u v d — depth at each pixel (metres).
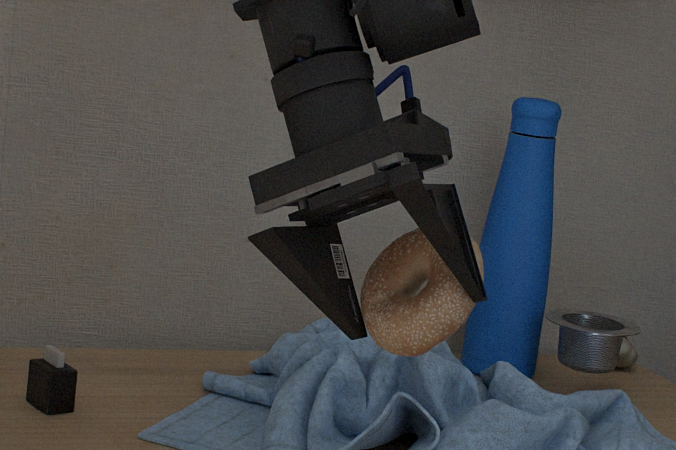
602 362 1.249
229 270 1.311
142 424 1.070
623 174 1.448
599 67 1.411
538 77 1.388
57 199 1.238
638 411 1.207
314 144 0.819
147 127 1.253
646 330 1.501
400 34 0.821
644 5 1.414
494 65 1.367
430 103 1.350
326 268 0.866
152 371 1.206
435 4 0.814
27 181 1.224
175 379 1.192
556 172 1.418
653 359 1.513
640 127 1.444
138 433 1.040
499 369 1.107
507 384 1.096
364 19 0.829
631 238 1.469
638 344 1.501
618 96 1.426
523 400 1.083
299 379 1.077
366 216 1.351
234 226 1.304
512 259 1.290
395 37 0.822
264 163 1.301
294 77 0.822
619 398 1.152
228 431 1.070
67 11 1.206
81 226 1.251
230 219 1.301
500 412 1.020
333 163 0.808
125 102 1.241
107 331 1.280
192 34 1.250
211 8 1.252
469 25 0.824
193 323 1.310
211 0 1.250
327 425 1.047
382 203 0.857
